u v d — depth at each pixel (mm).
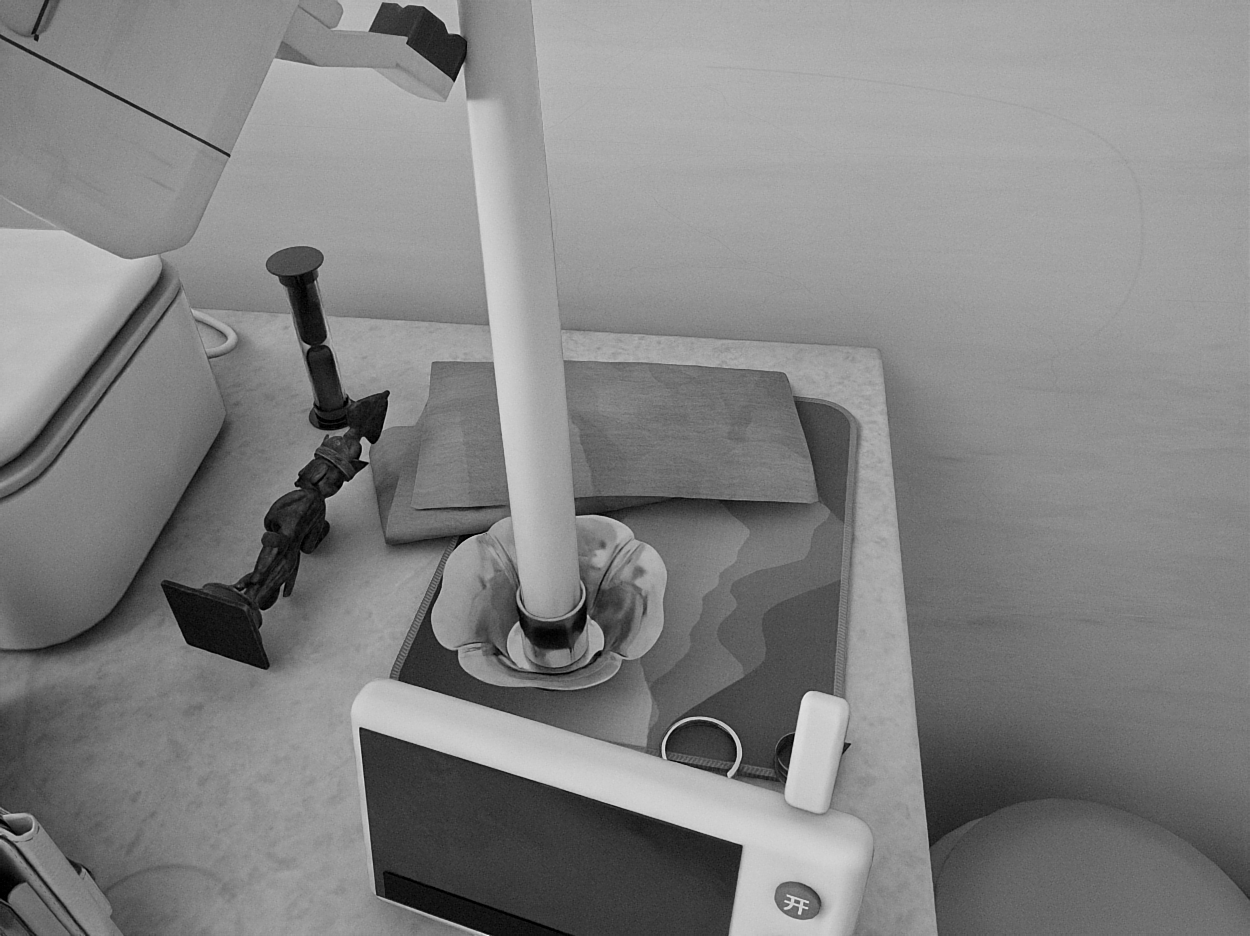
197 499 490
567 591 377
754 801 272
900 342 591
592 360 566
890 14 476
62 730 397
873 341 593
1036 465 637
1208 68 474
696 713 393
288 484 497
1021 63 482
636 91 515
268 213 589
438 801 300
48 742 393
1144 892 667
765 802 271
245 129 556
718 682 403
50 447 383
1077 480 641
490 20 243
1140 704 774
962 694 793
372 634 428
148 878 352
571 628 388
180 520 480
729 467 468
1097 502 651
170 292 461
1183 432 607
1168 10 460
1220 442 609
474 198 566
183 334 474
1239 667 733
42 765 386
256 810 370
